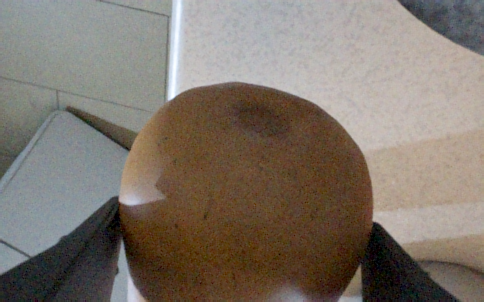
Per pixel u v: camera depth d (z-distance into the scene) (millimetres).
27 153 1505
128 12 1417
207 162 115
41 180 1487
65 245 116
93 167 1603
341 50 329
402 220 405
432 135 354
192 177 114
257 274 114
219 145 117
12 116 1731
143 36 1453
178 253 116
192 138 118
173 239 116
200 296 119
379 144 366
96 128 1695
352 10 312
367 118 355
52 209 1464
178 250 116
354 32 320
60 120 1619
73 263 111
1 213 1381
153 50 1474
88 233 122
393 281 121
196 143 117
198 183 114
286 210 112
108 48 1499
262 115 130
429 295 111
